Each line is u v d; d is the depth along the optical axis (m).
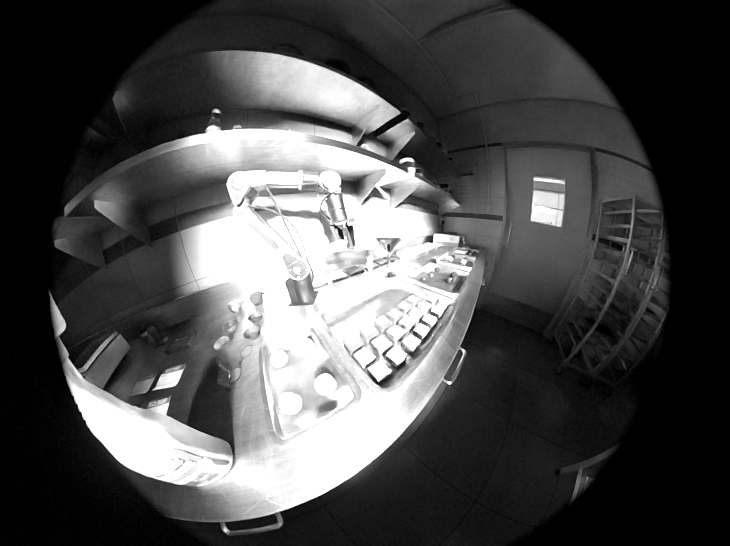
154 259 0.149
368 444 0.084
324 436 0.092
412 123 0.401
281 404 0.108
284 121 0.293
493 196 0.864
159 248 0.159
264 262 0.454
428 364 0.181
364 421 0.112
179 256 0.223
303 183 0.279
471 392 0.547
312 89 0.197
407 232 1.000
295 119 0.312
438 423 0.440
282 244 0.318
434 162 0.802
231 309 0.316
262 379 0.139
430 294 0.359
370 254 0.577
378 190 0.705
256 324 0.292
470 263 0.640
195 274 0.277
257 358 0.195
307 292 0.386
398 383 0.139
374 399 0.140
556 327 0.480
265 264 0.458
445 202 1.072
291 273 0.333
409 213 0.954
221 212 0.296
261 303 0.389
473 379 0.627
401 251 0.910
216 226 0.298
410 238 1.014
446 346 0.207
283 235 0.475
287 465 0.050
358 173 0.479
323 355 0.215
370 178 0.508
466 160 0.920
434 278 0.493
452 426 0.395
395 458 0.308
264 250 0.442
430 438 0.371
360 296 0.367
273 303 0.396
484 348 0.836
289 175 0.262
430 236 1.255
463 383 0.630
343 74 0.156
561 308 0.453
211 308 0.324
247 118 0.206
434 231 1.347
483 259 0.716
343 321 0.307
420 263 0.696
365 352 0.202
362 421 0.112
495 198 0.855
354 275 0.589
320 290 0.474
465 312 0.285
